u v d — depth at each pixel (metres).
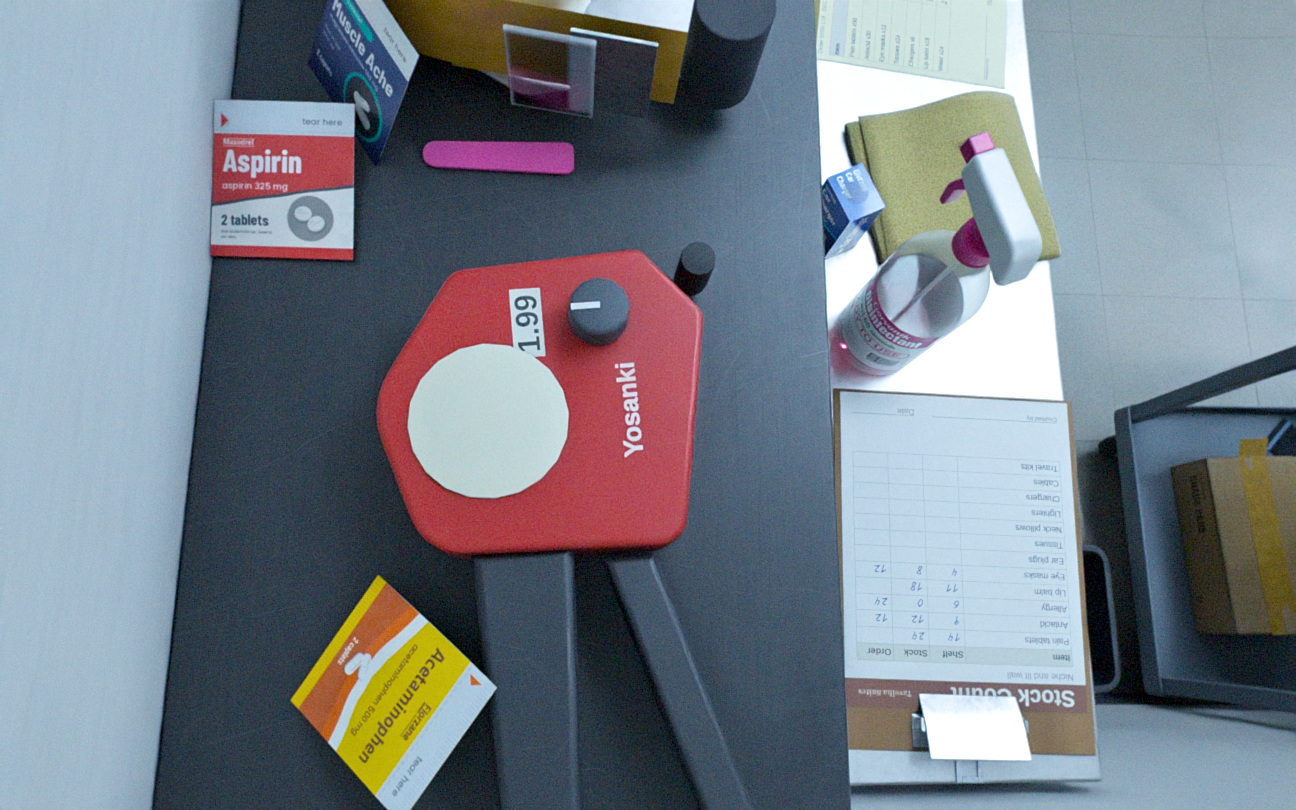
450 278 0.336
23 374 0.244
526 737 0.307
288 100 0.384
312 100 0.385
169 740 0.327
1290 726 1.341
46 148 0.253
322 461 0.353
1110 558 1.776
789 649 0.351
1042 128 1.974
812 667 0.351
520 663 0.312
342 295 0.368
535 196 0.384
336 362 0.361
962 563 0.829
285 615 0.339
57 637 0.262
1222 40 2.059
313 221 0.368
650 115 0.396
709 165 0.393
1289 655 1.593
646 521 0.322
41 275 0.251
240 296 0.364
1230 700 1.381
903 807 0.746
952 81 0.943
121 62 0.293
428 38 0.366
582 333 0.325
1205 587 1.563
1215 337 1.898
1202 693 1.440
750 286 0.383
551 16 0.339
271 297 0.365
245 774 0.326
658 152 0.393
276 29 0.391
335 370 0.361
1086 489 1.803
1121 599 1.760
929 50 0.947
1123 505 1.802
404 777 0.310
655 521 0.322
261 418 0.354
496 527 0.317
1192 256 1.935
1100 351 1.870
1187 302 1.911
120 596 0.298
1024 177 0.907
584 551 0.335
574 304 0.321
